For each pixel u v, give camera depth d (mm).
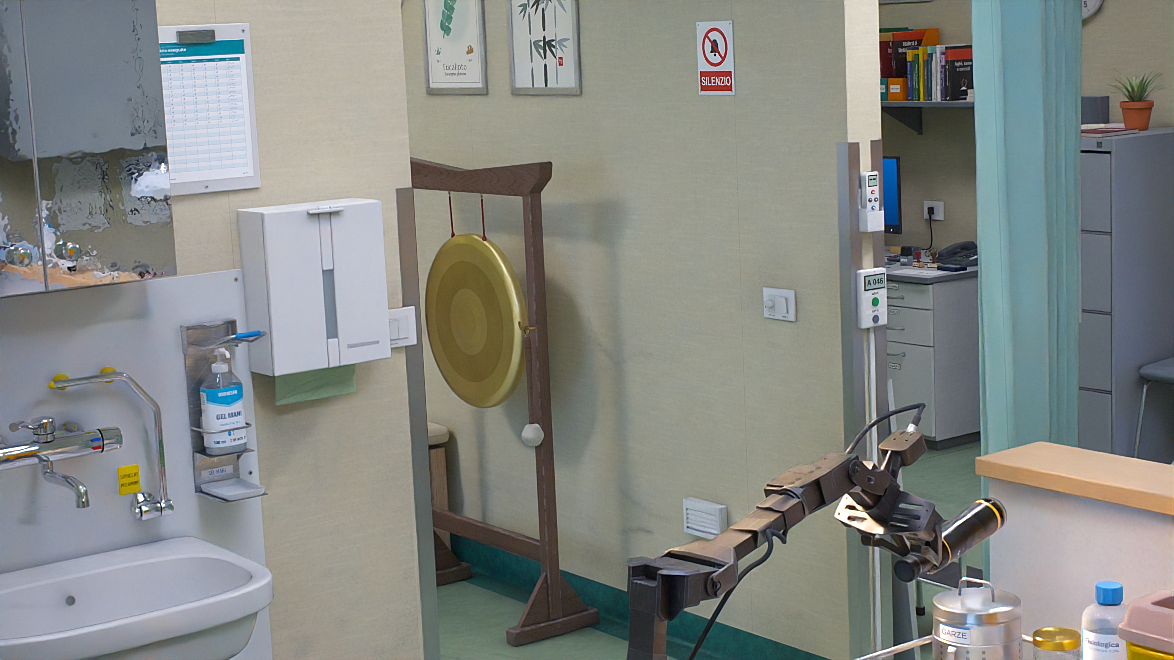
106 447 3659
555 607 5829
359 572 4138
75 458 3719
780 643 5356
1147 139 7265
